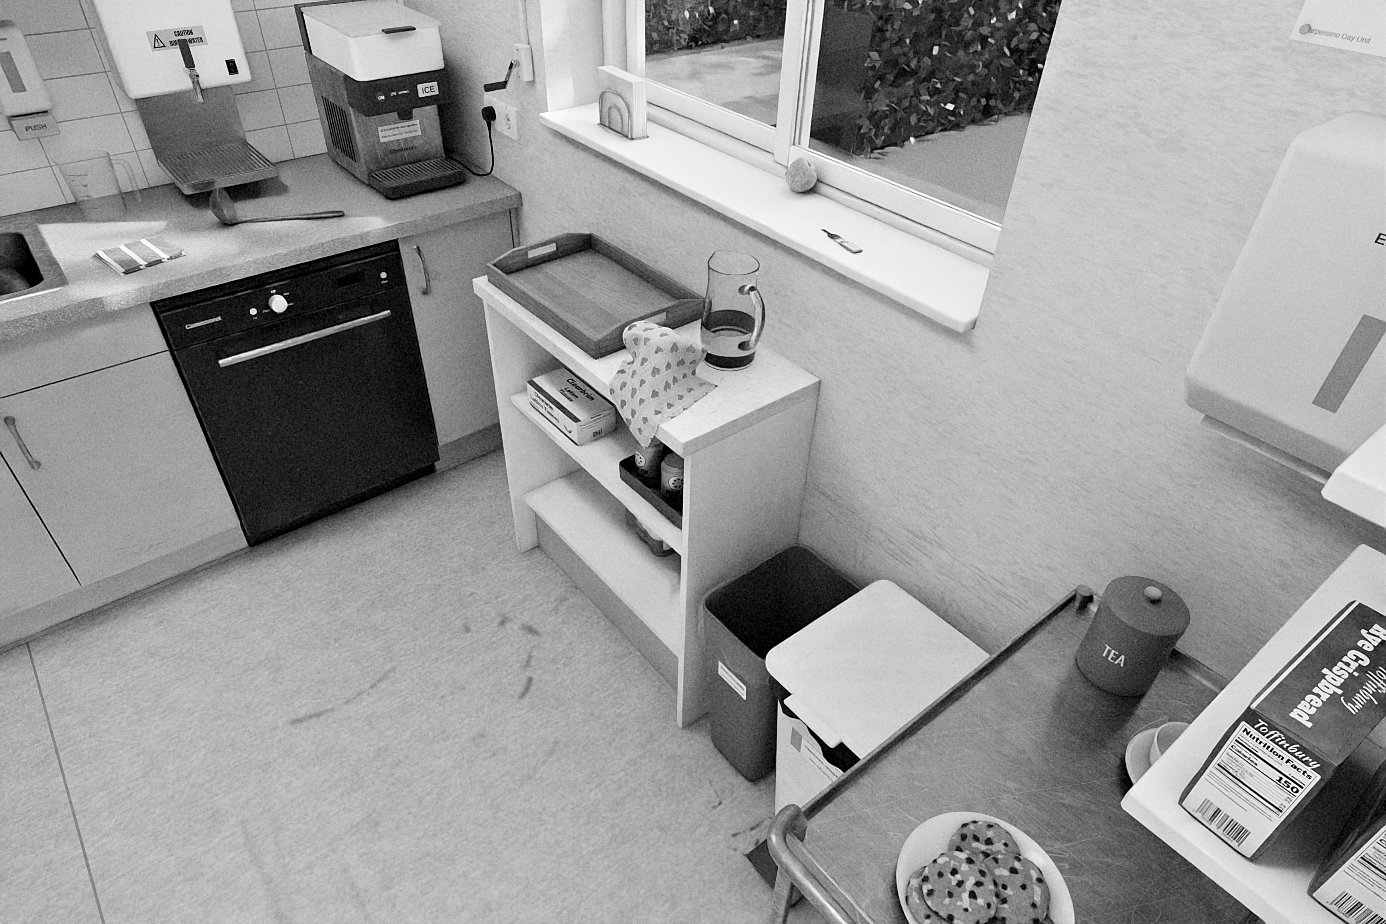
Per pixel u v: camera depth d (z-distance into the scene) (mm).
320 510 2677
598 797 1989
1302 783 563
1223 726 710
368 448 2572
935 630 1631
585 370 1748
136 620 2363
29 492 2051
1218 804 622
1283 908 596
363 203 2336
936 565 1677
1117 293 1183
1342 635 625
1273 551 1151
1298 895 603
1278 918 597
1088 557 1389
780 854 949
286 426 2368
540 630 2370
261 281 2129
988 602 1605
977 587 1612
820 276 1623
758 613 1973
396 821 1933
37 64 2104
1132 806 663
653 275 1993
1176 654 1276
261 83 2426
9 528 2064
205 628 2347
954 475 1549
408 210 2307
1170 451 1211
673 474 1861
